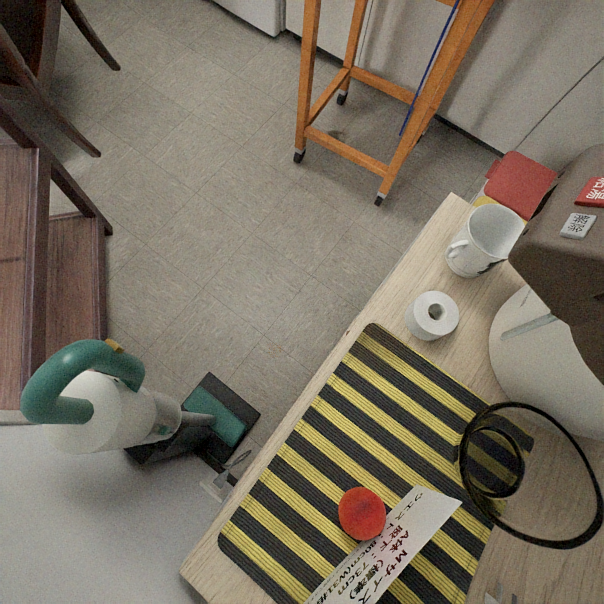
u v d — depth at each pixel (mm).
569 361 386
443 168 1690
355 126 1753
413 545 359
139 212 1582
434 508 389
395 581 446
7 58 1240
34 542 372
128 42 1892
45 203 1034
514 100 1428
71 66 1830
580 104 1333
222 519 466
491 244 571
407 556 351
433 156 1710
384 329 544
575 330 371
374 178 1664
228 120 1747
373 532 421
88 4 1952
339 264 1528
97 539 433
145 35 1911
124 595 393
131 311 1444
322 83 1834
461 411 510
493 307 564
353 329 548
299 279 1503
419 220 1601
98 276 1327
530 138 1498
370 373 523
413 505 433
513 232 525
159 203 1598
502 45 1328
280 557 450
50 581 352
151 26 1932
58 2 1509
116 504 533
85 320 1274
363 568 395
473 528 465
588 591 460
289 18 1775
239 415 1310
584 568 465
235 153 1689
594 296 334
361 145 1719
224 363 1389
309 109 1417
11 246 946
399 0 1418
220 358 1394
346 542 457
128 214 1577
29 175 1016
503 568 459
